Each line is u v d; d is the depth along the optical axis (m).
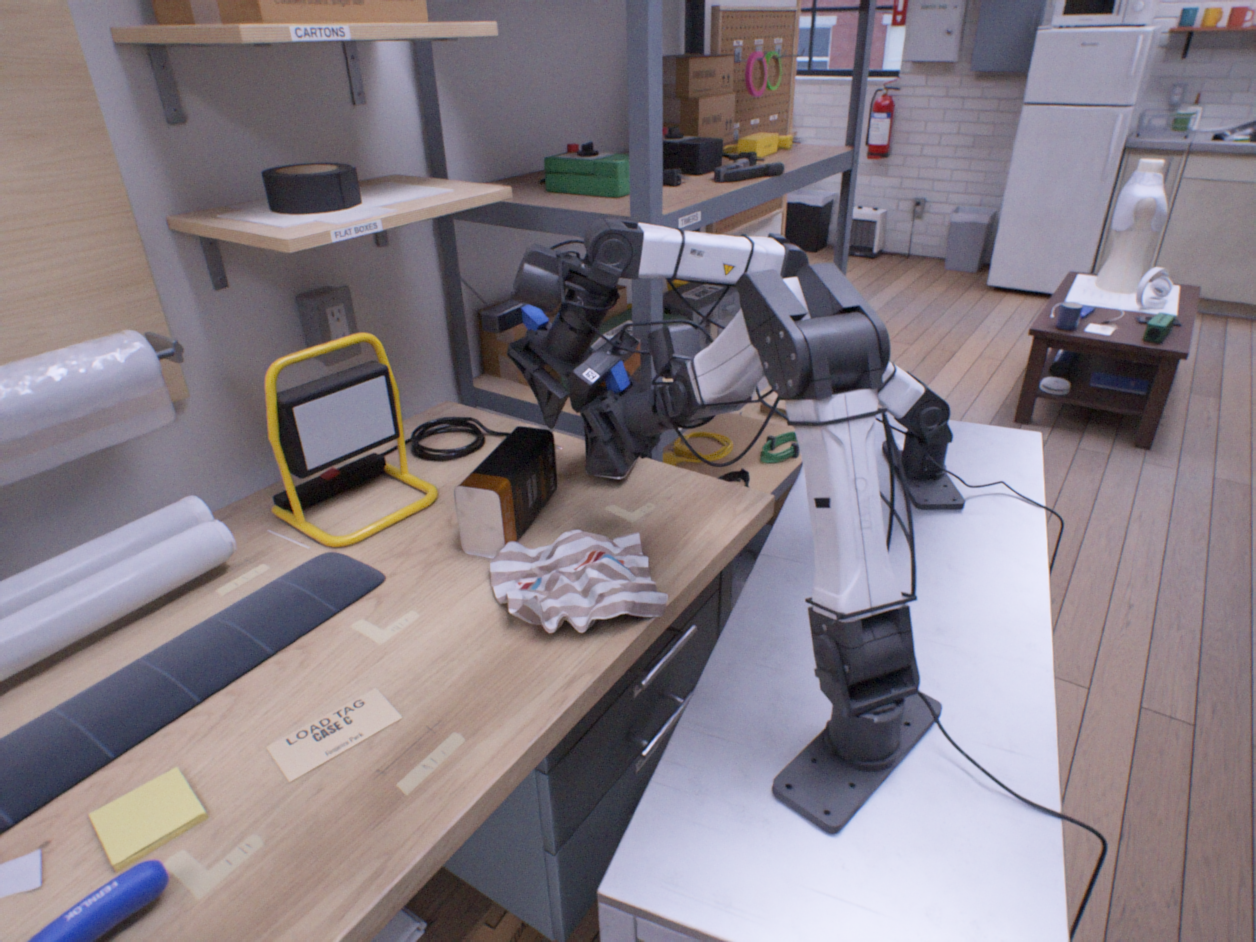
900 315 4.755
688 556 1.107
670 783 0.744
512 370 1.595
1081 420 3.482
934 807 0.717
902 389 1.130
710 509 1.213
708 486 1.273
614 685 1.065
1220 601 2.398
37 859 0.715
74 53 0.941
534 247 0.988
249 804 0.764
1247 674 2.133
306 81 1.203
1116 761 1.890
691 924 0.628
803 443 0.714
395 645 0.956
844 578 0.697
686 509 1.214
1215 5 4.543
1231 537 2.689
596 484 1.284
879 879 0.658
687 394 0.916
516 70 1.550
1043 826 0.699
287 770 0.796
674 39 1.956
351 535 1.138
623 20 1.778
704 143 1.534
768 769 0.756
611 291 1.023
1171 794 1.809
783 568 1.033
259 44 0.914
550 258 0.982
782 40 2.371
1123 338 3.149
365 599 1.034
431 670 0.918
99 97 0.988
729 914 0.634
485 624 0.987
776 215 2.694
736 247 1.004
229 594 1.048
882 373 0.700
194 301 1.146
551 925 1.131
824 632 0.730
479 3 1.435
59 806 0.766
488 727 0.842
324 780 0.786
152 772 0.799
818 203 5.868
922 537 1.091
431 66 1.320
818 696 0.837
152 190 1.064
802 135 6.070
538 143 1.651
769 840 0.691
